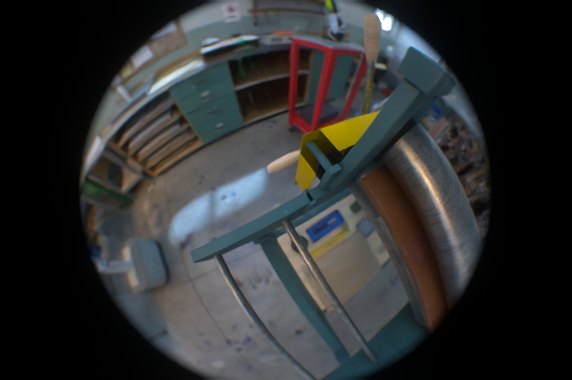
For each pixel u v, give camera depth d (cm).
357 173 30.8
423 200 16.8
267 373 51.1
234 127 126.4
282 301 84.3
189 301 77.9
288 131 140.6
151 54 43.7
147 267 63.8
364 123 26.8
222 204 111.3
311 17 74.3
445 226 13.1
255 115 135.6
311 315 35.7
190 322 69.0
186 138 107.9
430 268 18.0
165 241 96.3
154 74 62.0
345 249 80.2
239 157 128.1
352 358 21.6
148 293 72.6
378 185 25.4
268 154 129.4
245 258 96.3
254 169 123.4
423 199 16.7
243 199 113.2
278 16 67.3
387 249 30.2
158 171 111.1
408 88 8.9
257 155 128.9
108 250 79.3
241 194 114.8
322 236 83.3
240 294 26.5
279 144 133.9
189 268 89.8
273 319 77.9
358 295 84.0
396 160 19.7
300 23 80.8
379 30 9.6
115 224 94.9
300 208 29.8
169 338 54.8
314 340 69.1
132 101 43.0
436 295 14.7
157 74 64.3
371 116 28.1
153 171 108.9
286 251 81.0
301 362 58.3
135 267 58.6
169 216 105.3
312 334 71.8
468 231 9.4
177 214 106.5
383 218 24.2
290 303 83.7
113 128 42.6
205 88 75.3
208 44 55.5
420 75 6.5
